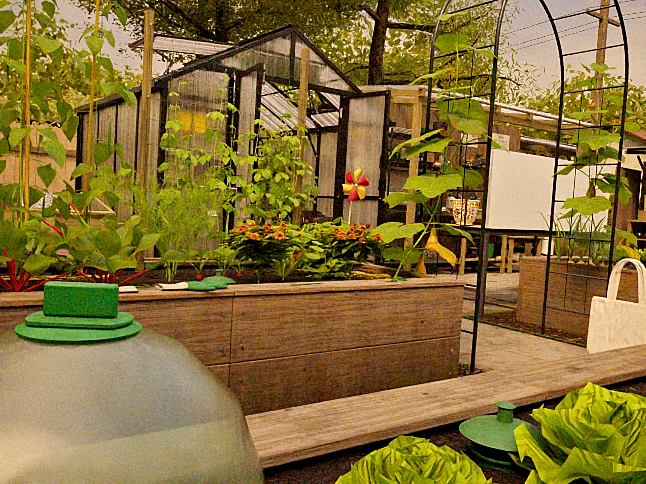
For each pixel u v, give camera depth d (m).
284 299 2.234
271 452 0.770
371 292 2.483
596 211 3.775
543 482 0.754
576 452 0.719
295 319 2.270
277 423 0.871
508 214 4.861
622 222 11.231
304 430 0.850
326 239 2.821
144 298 1.913
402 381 2.631
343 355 2.423
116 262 1.961
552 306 4.460
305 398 2.329
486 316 4.839
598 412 0.782
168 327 1.977
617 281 3.378
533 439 0.824
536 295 4.570
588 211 3.782
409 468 0.621
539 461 0.767
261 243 2.382
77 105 9.878
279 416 0.900
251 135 2.997
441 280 2.772
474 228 4.842
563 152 12.217
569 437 0.796
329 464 0.821
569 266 4.355
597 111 3.794
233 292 2.098
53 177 2.354
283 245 2.431
